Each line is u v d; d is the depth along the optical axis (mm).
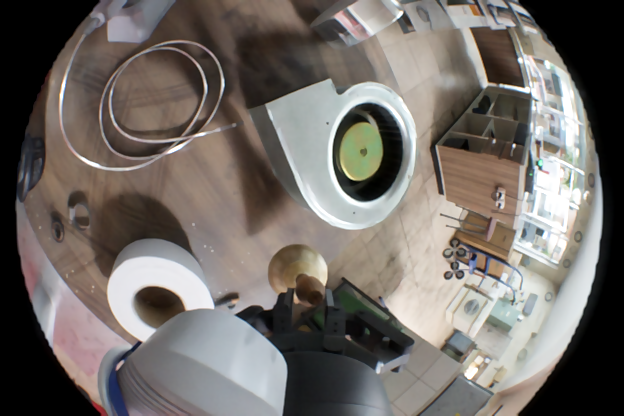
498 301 4674
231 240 326
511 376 2498
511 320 3930
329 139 267
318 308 1626
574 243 2512
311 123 250
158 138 238
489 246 2223
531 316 3698
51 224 157
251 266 354
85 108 161
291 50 285
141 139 219
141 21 129
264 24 252
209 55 234
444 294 3218
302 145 252
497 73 1936
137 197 242
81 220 196
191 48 219
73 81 126
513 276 4808
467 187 1734
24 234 109
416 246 2192
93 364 242
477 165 1500
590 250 1122
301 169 260
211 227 306
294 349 112
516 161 1131
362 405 55
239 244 334
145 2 104
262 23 250
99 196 209
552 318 2581
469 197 1777
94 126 180
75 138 164
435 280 2768
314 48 300
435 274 2699
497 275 2251
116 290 200
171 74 219
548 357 944
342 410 51
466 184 1726
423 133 1795
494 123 1696
